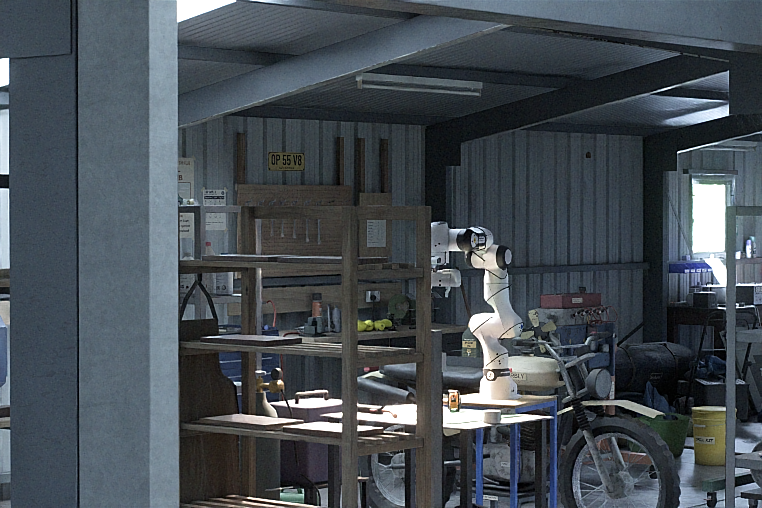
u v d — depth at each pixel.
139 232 3.610
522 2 4.680
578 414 9.735
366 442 6.799
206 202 12.973
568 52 13.119
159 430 3.620
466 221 15.119
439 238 8.483
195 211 8.861
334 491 8.484
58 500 3.769
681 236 17.511
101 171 3.673
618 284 16.785
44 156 3.776
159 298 3.614
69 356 3.741
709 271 17.433
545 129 15.775
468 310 14.843
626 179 16.816
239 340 7.135
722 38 5.389
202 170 12.979
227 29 10.921
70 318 3.737
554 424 9.097
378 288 14.205
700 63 13.185
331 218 7.281
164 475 3.631
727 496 6.496
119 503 3.659
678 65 13.295
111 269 3.661
